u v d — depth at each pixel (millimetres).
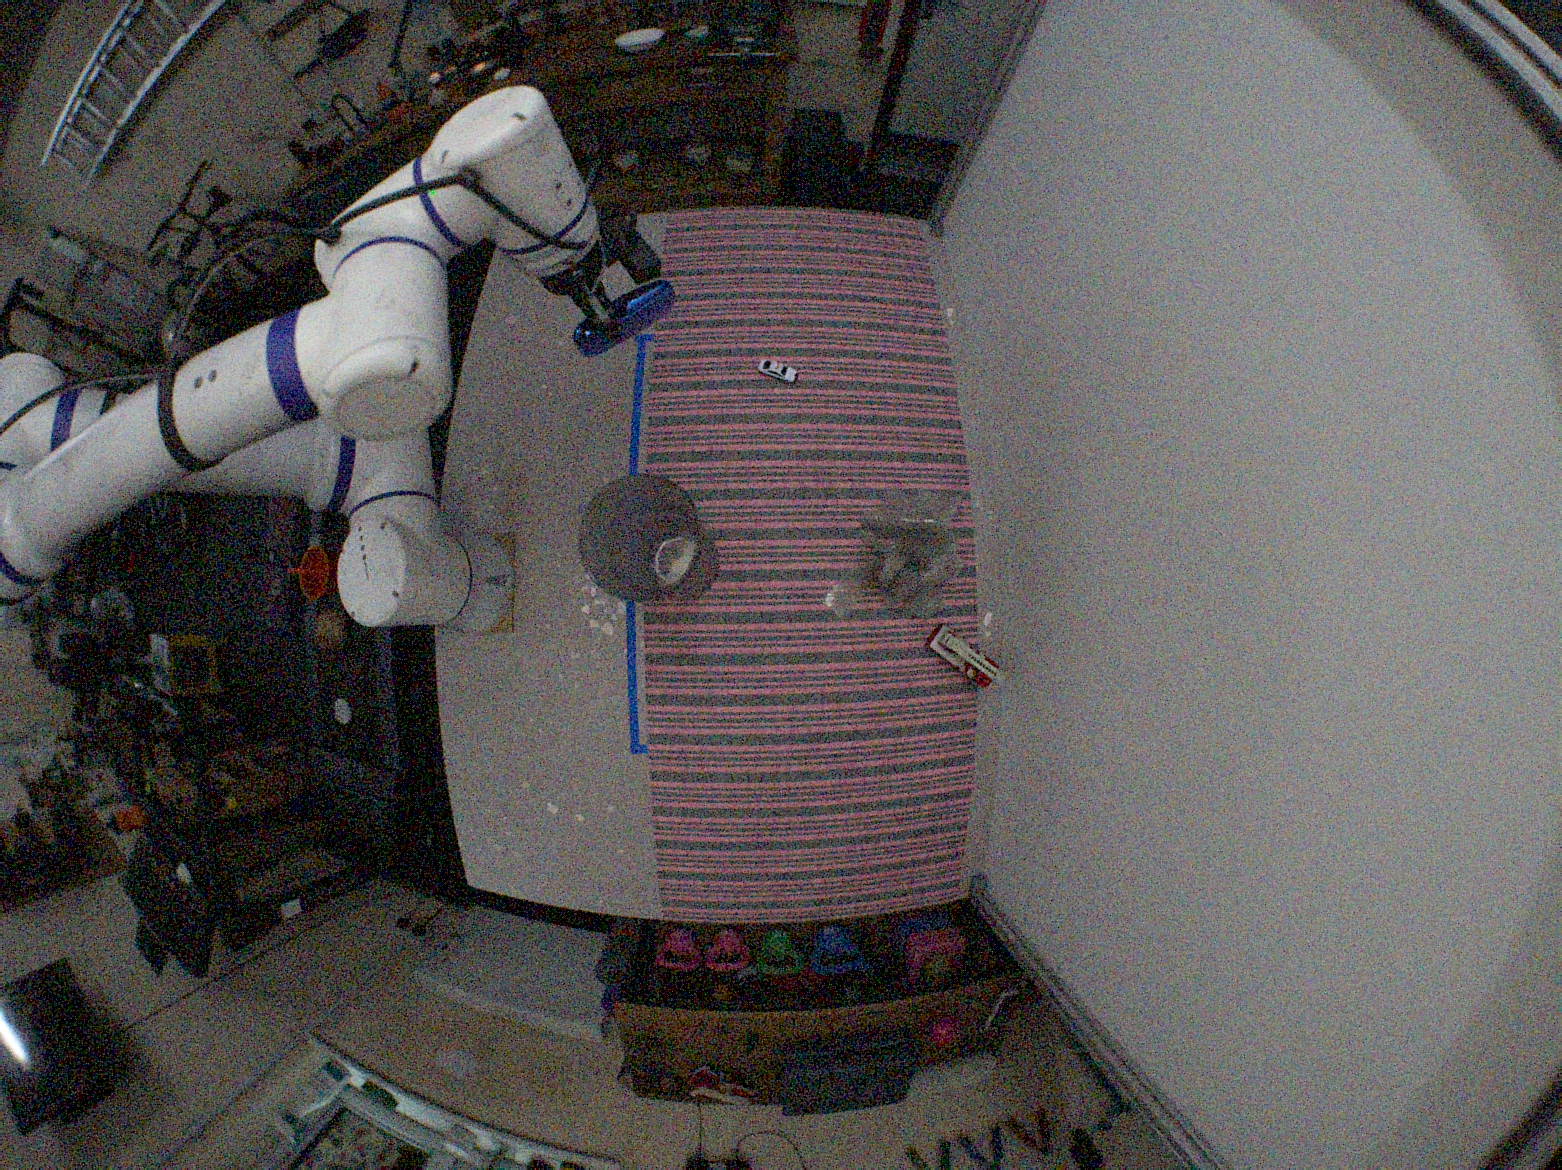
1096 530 506
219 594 1492
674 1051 567
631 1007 586
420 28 597
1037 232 518
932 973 777
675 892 717
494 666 760
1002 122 493
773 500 792
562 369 819
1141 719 399
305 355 177
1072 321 496
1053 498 606
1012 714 713
